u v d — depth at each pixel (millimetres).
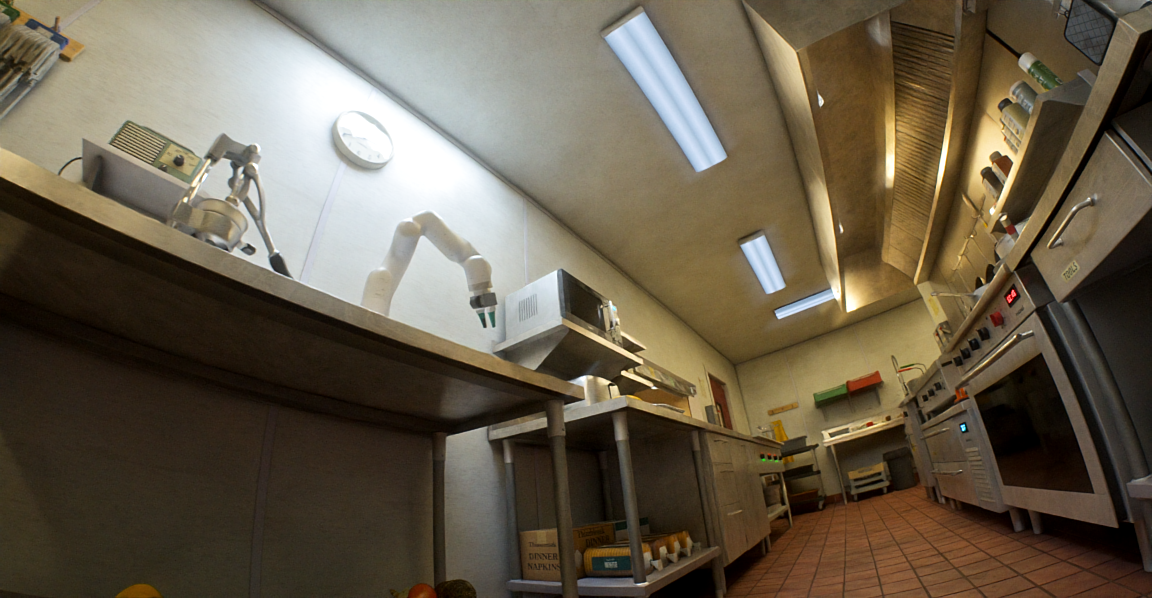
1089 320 586
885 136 2164
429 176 1979
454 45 1745
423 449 1406
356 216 1513
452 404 1207
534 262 2535
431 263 1791
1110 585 397
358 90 1724
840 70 1909
